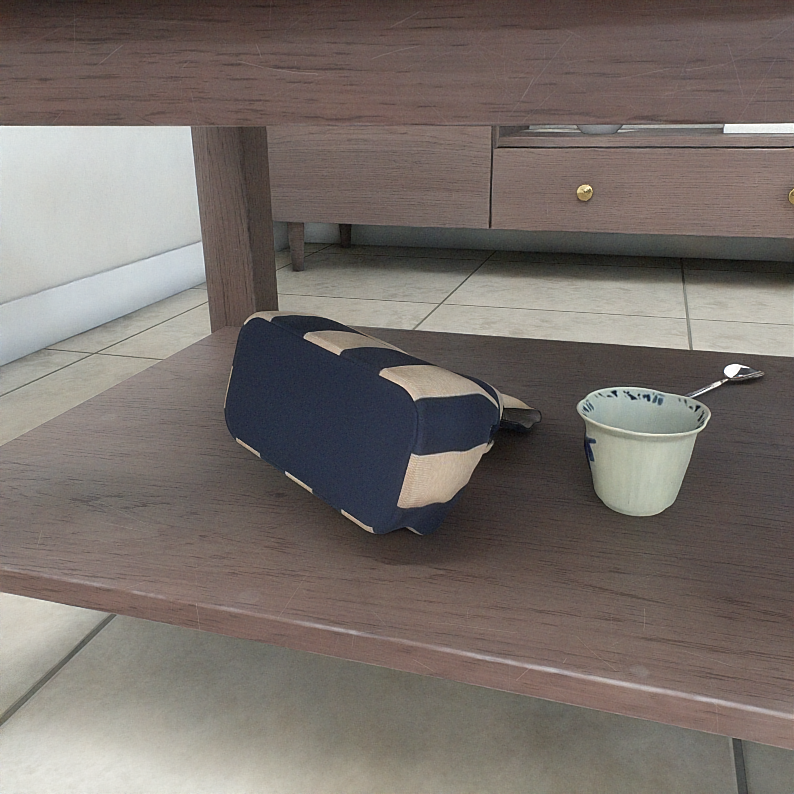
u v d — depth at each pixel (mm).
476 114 285
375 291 1670
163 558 447
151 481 538
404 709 530
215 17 301
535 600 405
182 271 1682
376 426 426
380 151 1663
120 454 579
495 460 561
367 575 429
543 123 280
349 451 441
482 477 537
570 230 1603
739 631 381
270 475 544
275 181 1755
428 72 285
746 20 251
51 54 327
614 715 523
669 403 503
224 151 833
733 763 485
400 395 414
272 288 921
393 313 1498
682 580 421
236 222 856
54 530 478
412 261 1969
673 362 760
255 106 308
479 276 1795
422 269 1876
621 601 404
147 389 709
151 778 480
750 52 254
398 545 457
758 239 1899
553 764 485
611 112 272
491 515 488
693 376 722
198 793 469
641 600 404
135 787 474
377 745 501
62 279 1351
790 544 453
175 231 1659
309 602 406
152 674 566
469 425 444
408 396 410
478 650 370
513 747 498
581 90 272
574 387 699
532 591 413
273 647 591
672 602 403
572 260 1952
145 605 419
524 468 549
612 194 1556
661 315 1458
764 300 1551
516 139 1594
